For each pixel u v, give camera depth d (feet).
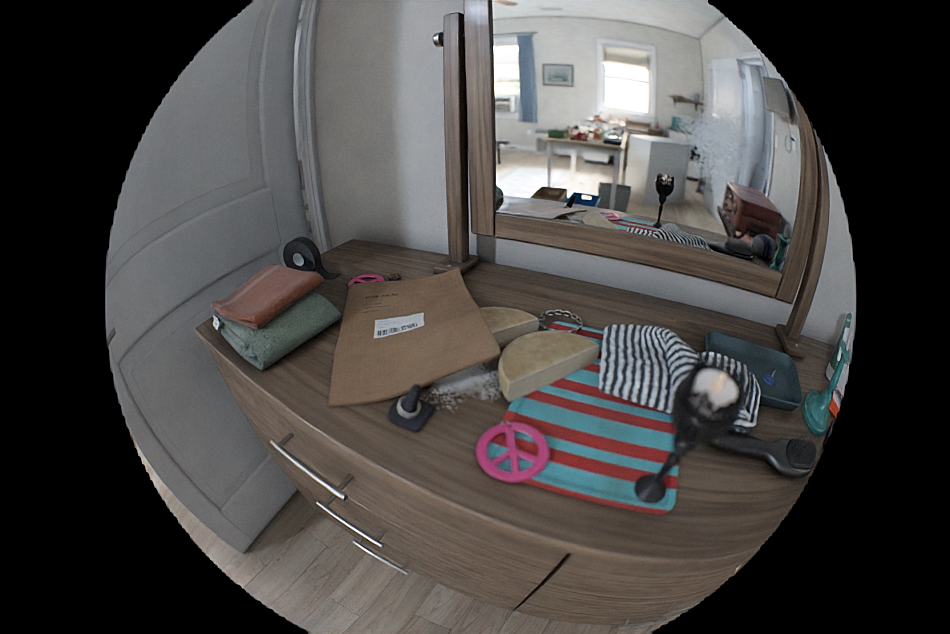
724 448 0.871
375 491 1.199
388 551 2.097
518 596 1.416
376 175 2.446
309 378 1.273
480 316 1.419
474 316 1.431
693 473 0.843
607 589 0.905
